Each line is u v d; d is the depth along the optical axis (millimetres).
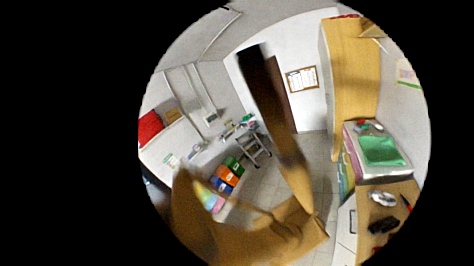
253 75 59
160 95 646
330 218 848
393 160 361
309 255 557
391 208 231
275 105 75
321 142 2032
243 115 2546
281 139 95
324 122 2131
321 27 453
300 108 2095
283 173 134
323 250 563
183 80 970
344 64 616
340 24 376
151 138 515
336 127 1085
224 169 1527
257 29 1037
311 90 1742
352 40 439
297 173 127
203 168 1413
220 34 770
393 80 386
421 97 172
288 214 429
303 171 126
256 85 63
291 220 391
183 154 1082
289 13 751
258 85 63
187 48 605
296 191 163
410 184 236
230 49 1376
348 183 723
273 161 2015
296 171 130
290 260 223
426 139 175
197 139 1353
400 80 311
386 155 429
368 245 165
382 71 480
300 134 2551
